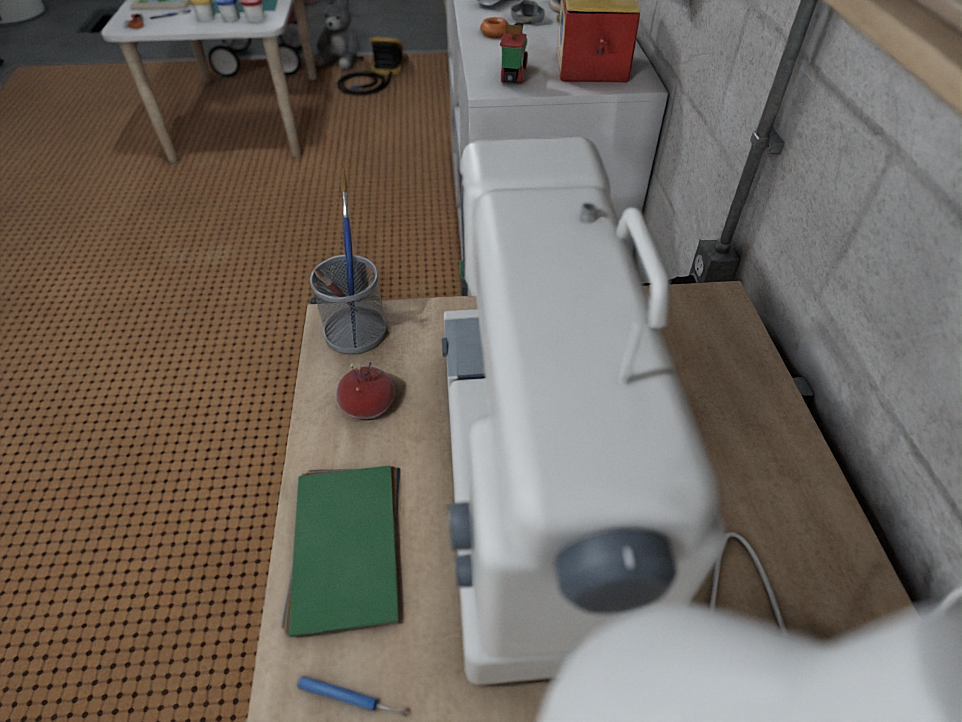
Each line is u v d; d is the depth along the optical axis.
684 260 1.223
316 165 2.477
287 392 1.718
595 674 0.221
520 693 0.555
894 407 0.668
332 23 2.948
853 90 0.702
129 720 1.189
